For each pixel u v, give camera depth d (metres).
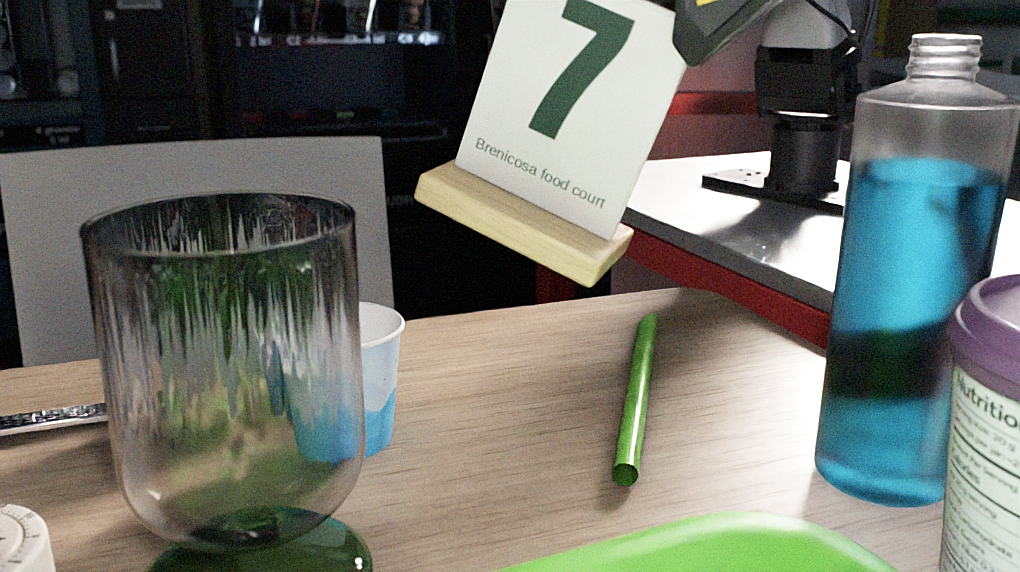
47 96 2.522
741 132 1.579
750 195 0.873
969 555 0.313
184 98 2.276
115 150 0.941
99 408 0.471
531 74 0.342
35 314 0.919
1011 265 0.651
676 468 0.426
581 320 0.617
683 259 0.753
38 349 0.924
